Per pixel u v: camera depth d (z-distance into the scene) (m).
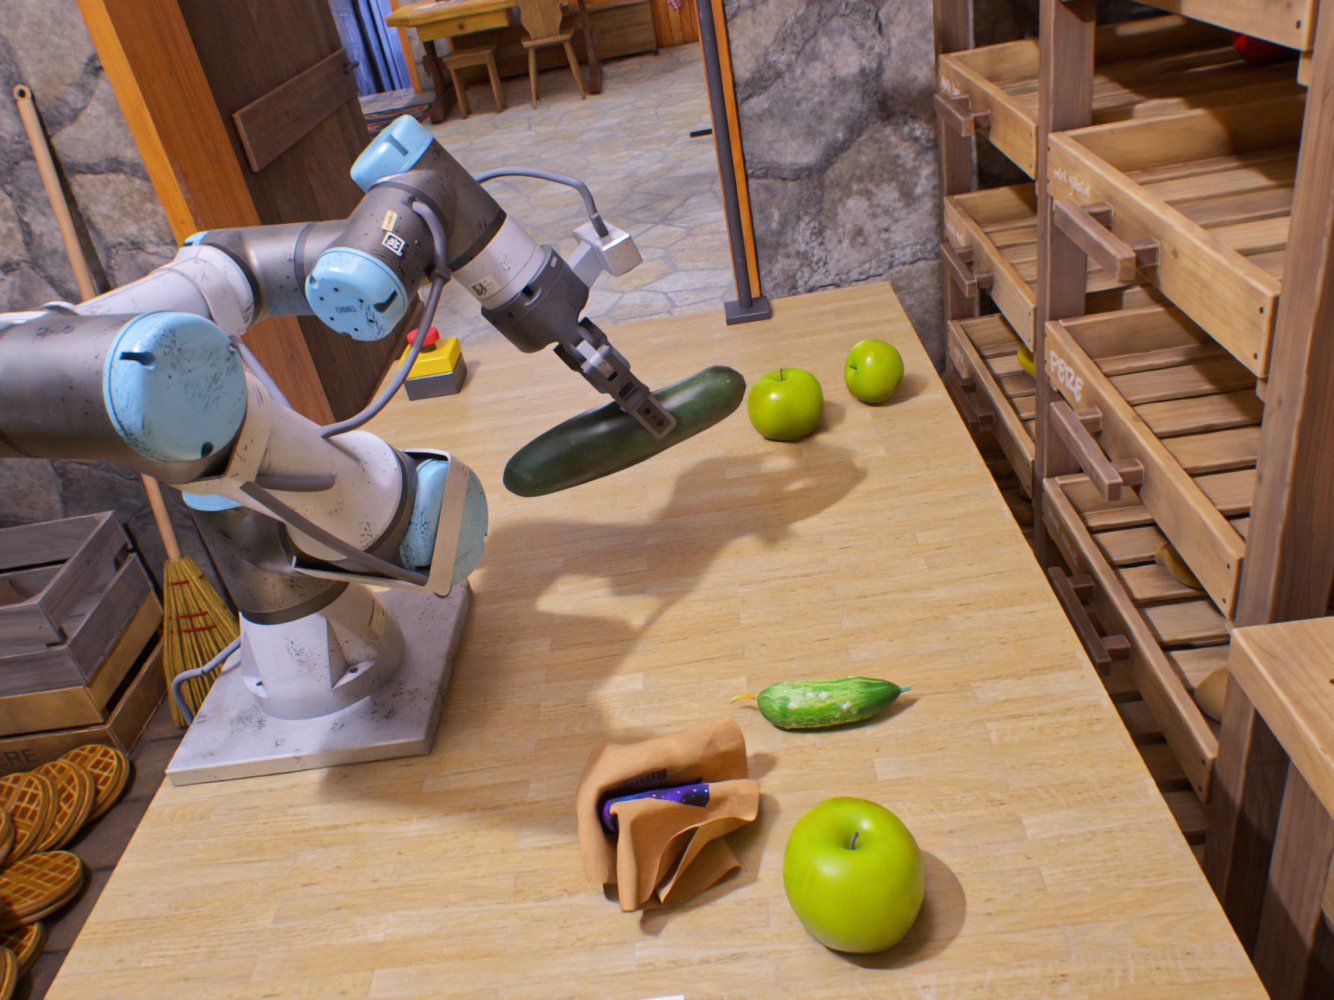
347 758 0.788
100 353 0.495
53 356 0.505
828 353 1.273
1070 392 1.183
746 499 1.020
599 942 0.623
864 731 0.732
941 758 0.700
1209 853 0.978
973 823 0.651
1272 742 0.860
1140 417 1.124
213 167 1.998
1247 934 0.988
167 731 2.163
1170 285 0.870
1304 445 0.716
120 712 2.101
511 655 0.873
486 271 0.764
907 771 0.695
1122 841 0.622
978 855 0.630
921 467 1.015
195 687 2.106
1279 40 0.654
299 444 0.611
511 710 0.814
